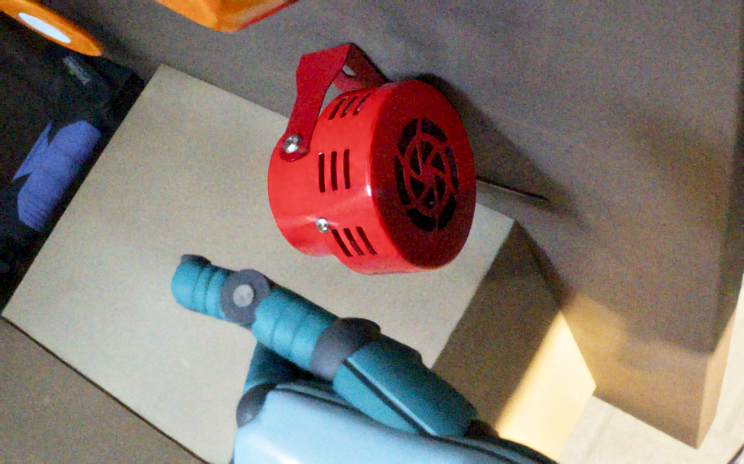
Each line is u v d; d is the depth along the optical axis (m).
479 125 0.447
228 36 0.534
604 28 0.306
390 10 0.385
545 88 0.372
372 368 0.228
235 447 0.233
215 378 0.570
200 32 0.556
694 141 0.340
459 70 0.403
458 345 0.550
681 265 0.463
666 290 0.510
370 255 0.409
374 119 0.394
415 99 0.416
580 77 0.347
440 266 0.424
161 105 0.656
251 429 0.229
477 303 0.548
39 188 0.740
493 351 0.602
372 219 0.394
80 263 0.631
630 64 0.317
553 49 0.339
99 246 0.631
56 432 0.567
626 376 0.759
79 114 0.749
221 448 0.553
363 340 0.236
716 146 0.334
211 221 0.610
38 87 0.971
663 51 0.298
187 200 0.621
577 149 0.408
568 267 0.576
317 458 0.219
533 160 0.449
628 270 0.517
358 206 0.395
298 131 0.428
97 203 0.644
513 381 0.659
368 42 0.430
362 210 0.395
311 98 0.434
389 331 0.547
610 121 0.366
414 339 0.541
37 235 0.747
